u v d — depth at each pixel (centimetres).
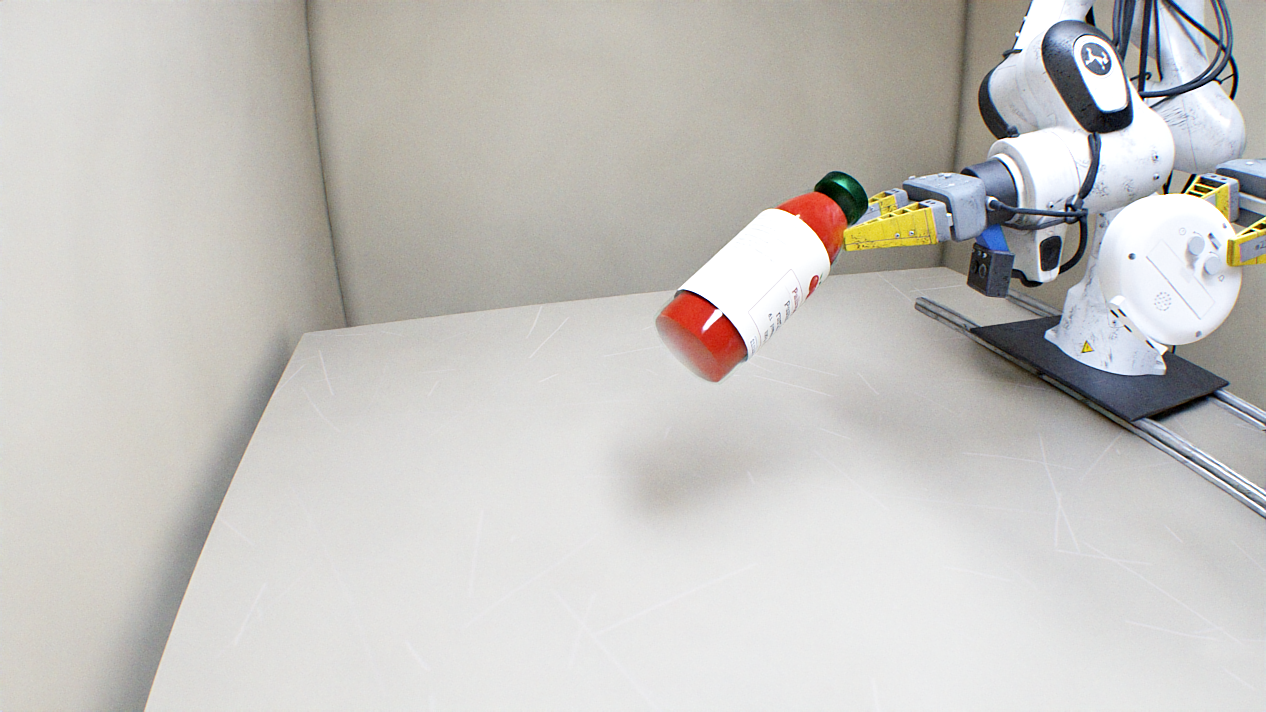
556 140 143.4
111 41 40.1
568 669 38.5
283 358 90.5
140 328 46.5
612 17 134.8
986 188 47.1
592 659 39.3
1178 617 36.8
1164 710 29.9
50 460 31.4
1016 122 53.0
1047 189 44.9
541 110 139.6
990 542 47.8
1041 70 45.0
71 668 28.5
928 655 37.9
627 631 41.6
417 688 36.6
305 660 37.8
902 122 165.8
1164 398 64.0
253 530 50.2
